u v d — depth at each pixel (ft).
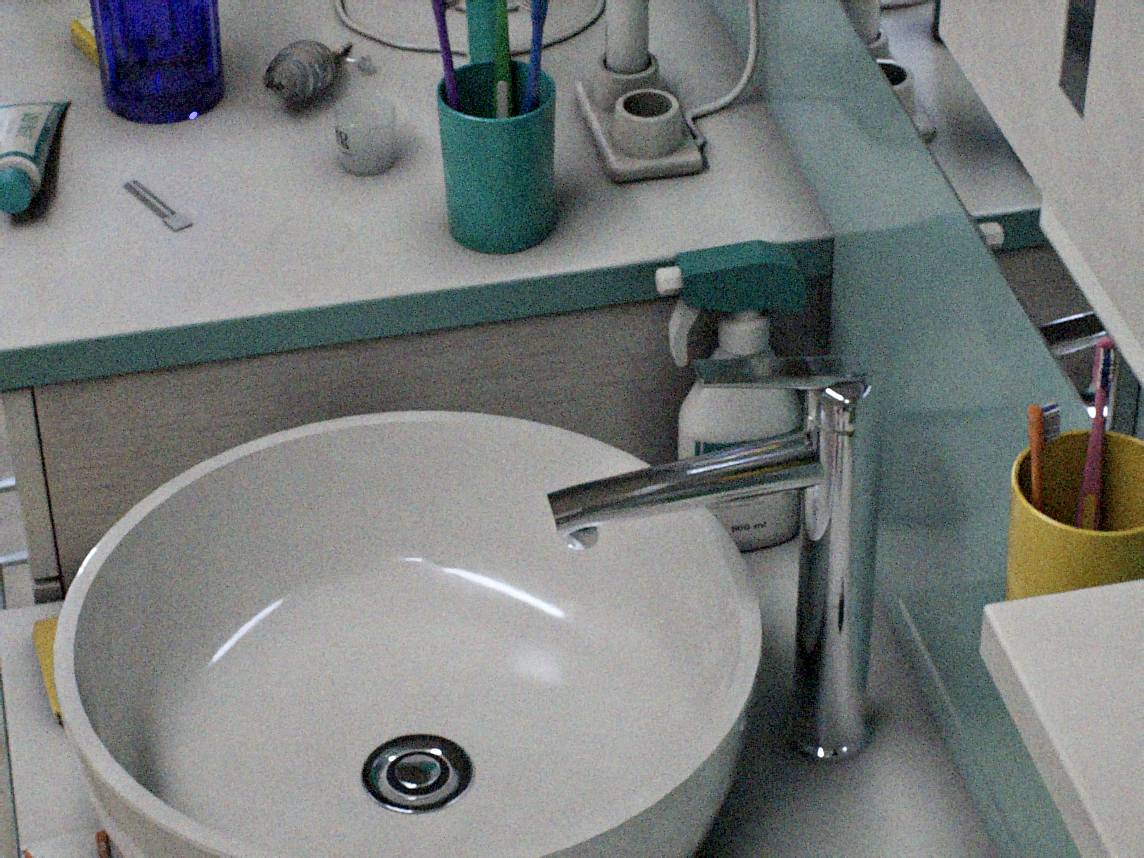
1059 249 3.951
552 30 6.819
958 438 5.484
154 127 6.502
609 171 6.287
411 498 6.055
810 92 6.157
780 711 5.946
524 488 6.004
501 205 6.010
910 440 5.799
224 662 5.924
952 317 5.413
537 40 5.818
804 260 6.154
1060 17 3.446
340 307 5.965
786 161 6.360
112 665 5.671
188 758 5.726
